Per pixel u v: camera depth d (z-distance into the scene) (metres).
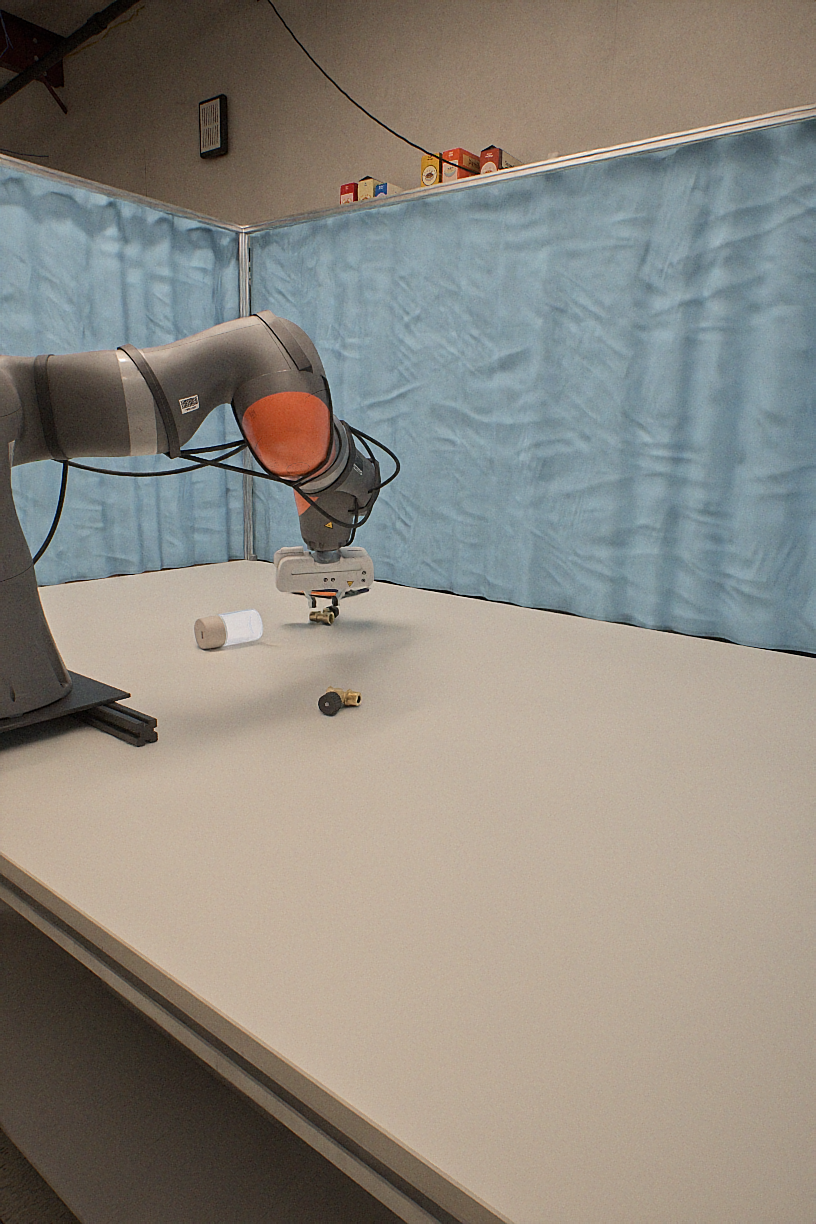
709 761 0.967
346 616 1.688
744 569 1.524
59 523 1.943
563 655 1.428
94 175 4.077
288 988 0.549
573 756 0.970
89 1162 0.930
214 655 1.364
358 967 0.573
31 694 0.967
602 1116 0.452
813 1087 0.477
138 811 0.798
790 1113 0.458
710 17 2.213
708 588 1.583
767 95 2.156
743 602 1.531
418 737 1.017
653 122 2.349
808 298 1.389
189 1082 1.049
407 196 1.837
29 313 1.797
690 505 1.579
